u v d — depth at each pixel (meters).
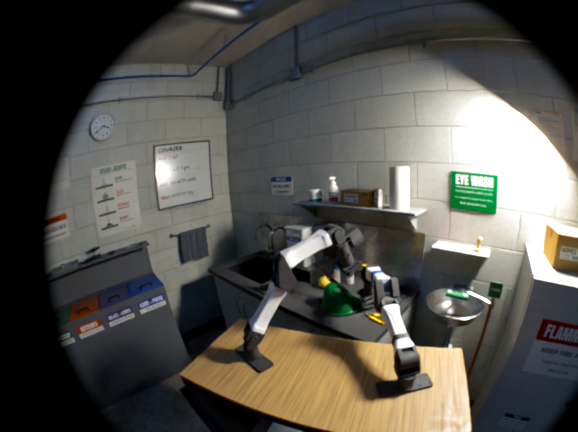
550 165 0.851
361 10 1.149
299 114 1.725
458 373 0.794
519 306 0.862
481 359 1.329
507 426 0.799
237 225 2.620
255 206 2.328
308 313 1.325
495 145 1.017
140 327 1.566
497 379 0.835
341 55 1.368
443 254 1.365
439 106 1.134
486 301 1.141
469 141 1.099
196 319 2.444
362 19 1.176
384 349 0.990
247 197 2.377
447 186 1.250
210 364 0.890
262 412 0.690
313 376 0.860
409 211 1.278
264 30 1.481
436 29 0.951
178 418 1.371
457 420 0.592
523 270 0.974
